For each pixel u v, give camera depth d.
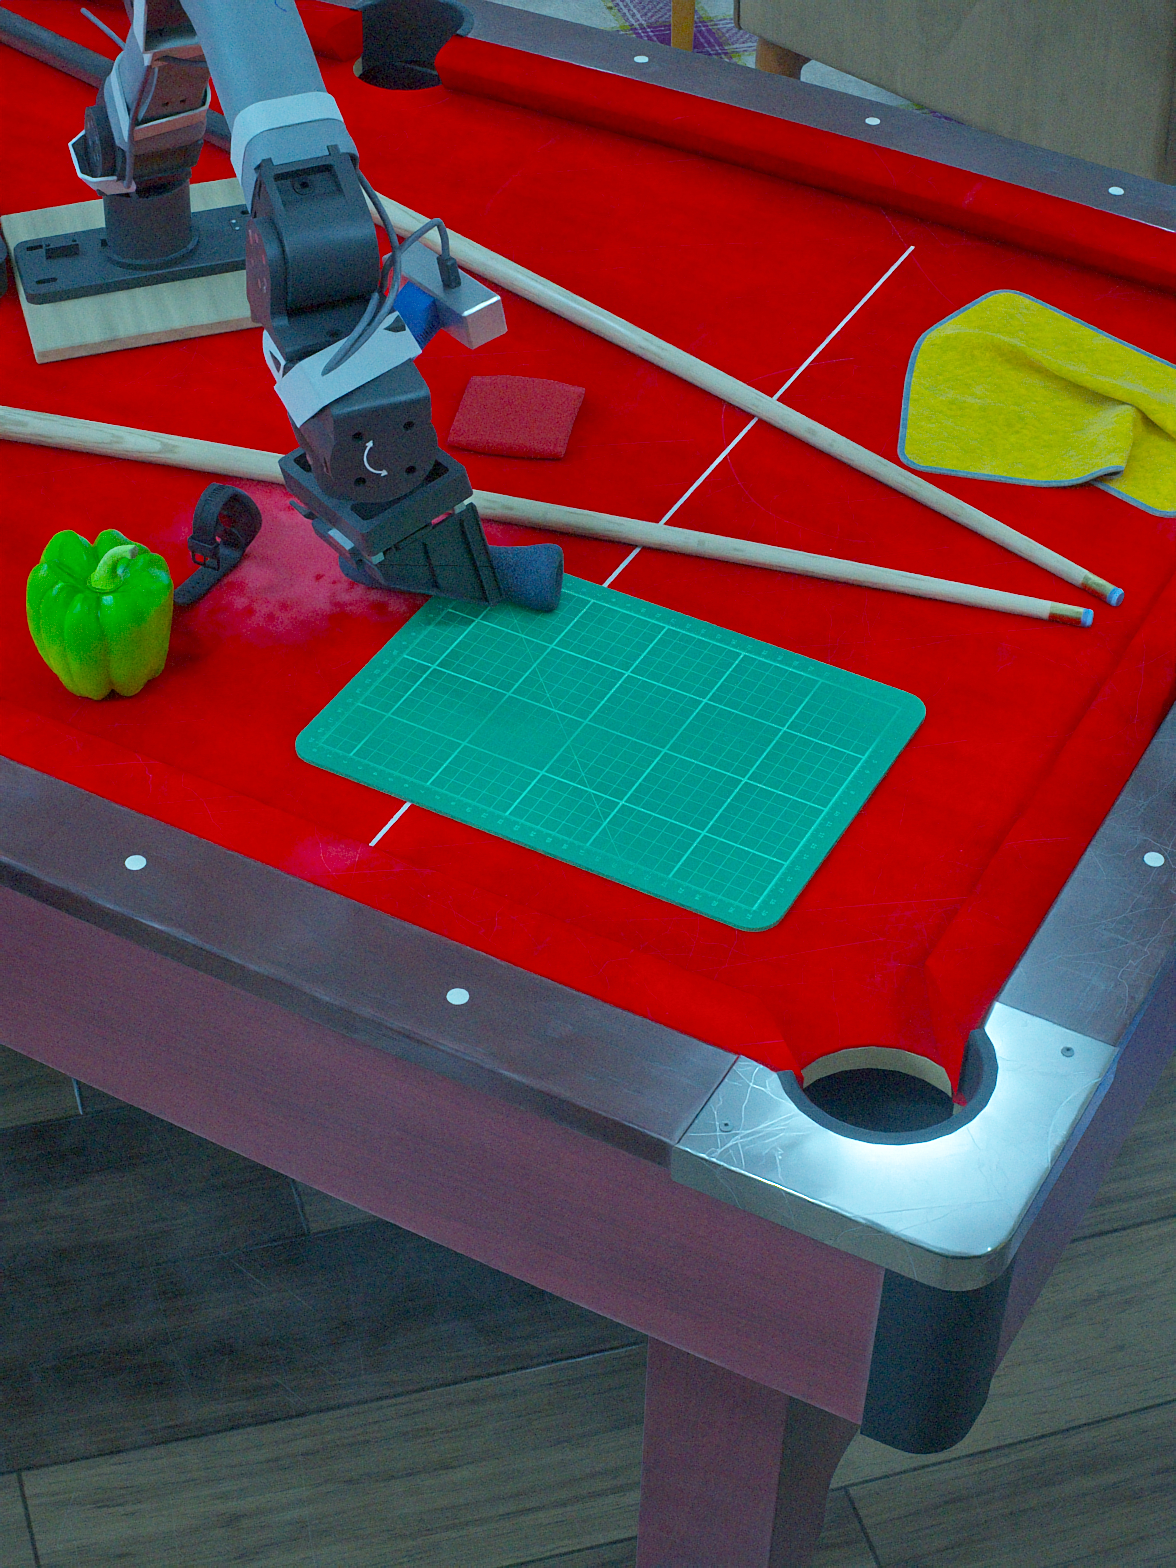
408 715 1.648
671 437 1.863
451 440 1.845
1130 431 1.844
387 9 2.262
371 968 1.449
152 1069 1.559
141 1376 2.233
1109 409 1.888
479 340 1.586
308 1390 2.227
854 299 1.993
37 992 1.572
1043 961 1.457
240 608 1.726
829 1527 2.134
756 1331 1.429
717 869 1.556
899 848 1.575
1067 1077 1.394
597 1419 2.210
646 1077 1.396
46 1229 2.343
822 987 1.495
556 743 1.631
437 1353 2.256
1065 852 1.517
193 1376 2.234
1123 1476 2.166
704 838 1.574
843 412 1.888
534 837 1.573
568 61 2.179
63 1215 2.355
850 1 3.325
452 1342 2.265
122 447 1.829
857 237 2.057
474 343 1.585
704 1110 1.378
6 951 1.563
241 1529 2.126
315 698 1.664
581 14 3.969
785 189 2.108
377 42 2.278
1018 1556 2.112
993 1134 1.367
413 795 1.598
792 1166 1.351
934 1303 1.342
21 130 2.176
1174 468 1.844
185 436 1.861
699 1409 1.822
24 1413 2.202
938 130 2.105
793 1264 1.381
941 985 1.443
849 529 1.791
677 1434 1.852
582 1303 1.489
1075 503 1.816
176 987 1.500
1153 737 1.592
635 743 1.632
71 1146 2.412
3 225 2.043
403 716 1.648
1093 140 3.173
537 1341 2.266
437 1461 2.178
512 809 1.590
